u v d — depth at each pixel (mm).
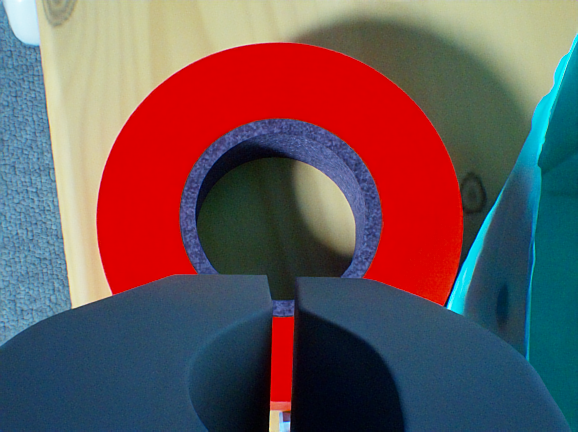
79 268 303
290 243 307
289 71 297
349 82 297
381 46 320
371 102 296
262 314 163
